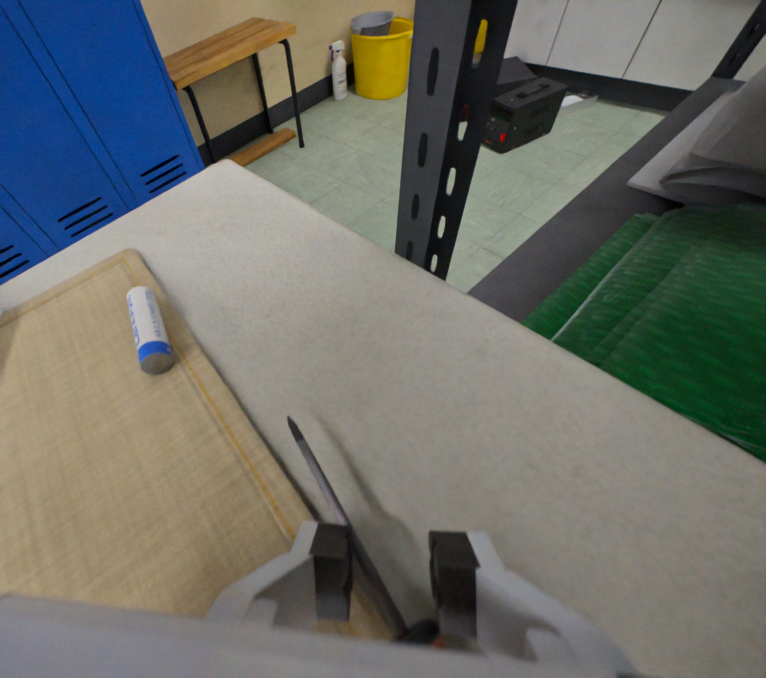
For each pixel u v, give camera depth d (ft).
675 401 0.931
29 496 0.457
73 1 2.852
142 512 0.423
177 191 0.843
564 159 4.534
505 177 4.521
